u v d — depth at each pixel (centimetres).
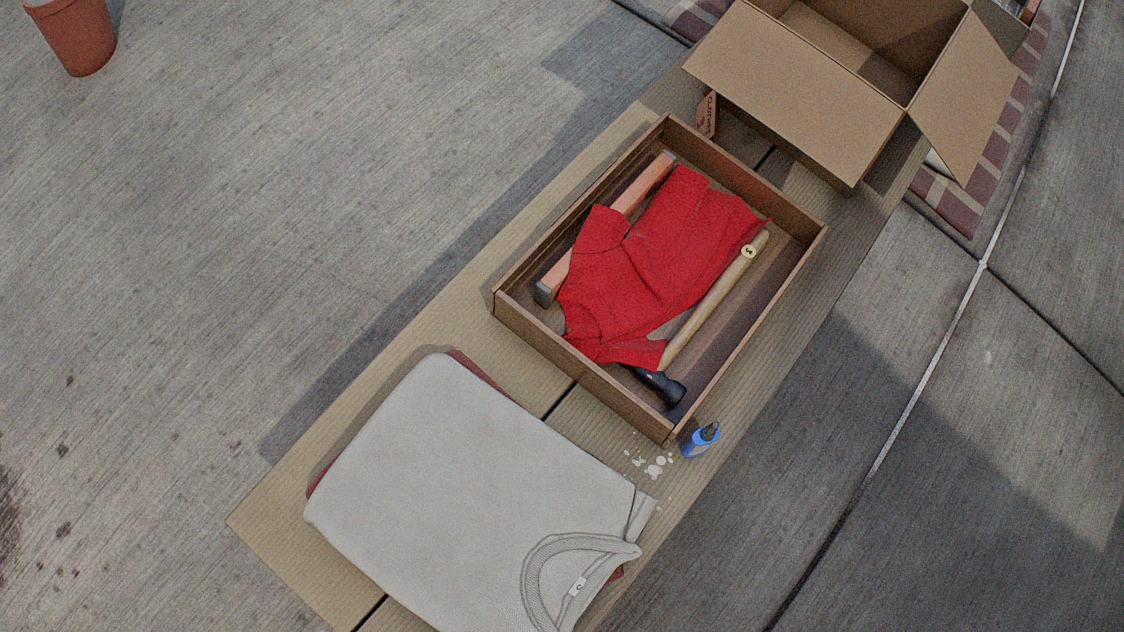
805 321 116.4
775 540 145.2
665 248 116.2
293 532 96.9
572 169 123.4
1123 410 163.8
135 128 170.5
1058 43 219.8
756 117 108.0
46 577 125.5
